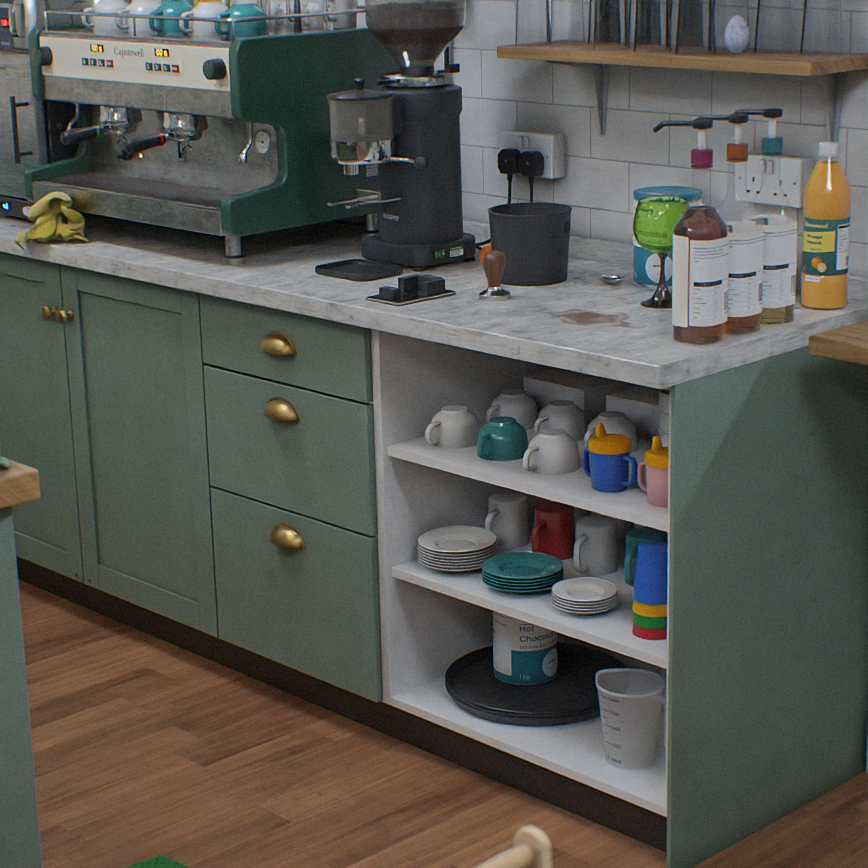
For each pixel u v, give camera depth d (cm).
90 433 433.0
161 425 412.3
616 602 344.6
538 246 361.7
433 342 367.4
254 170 401.5
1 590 249.8
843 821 347.3
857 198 342.4
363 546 370.1
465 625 387.9
